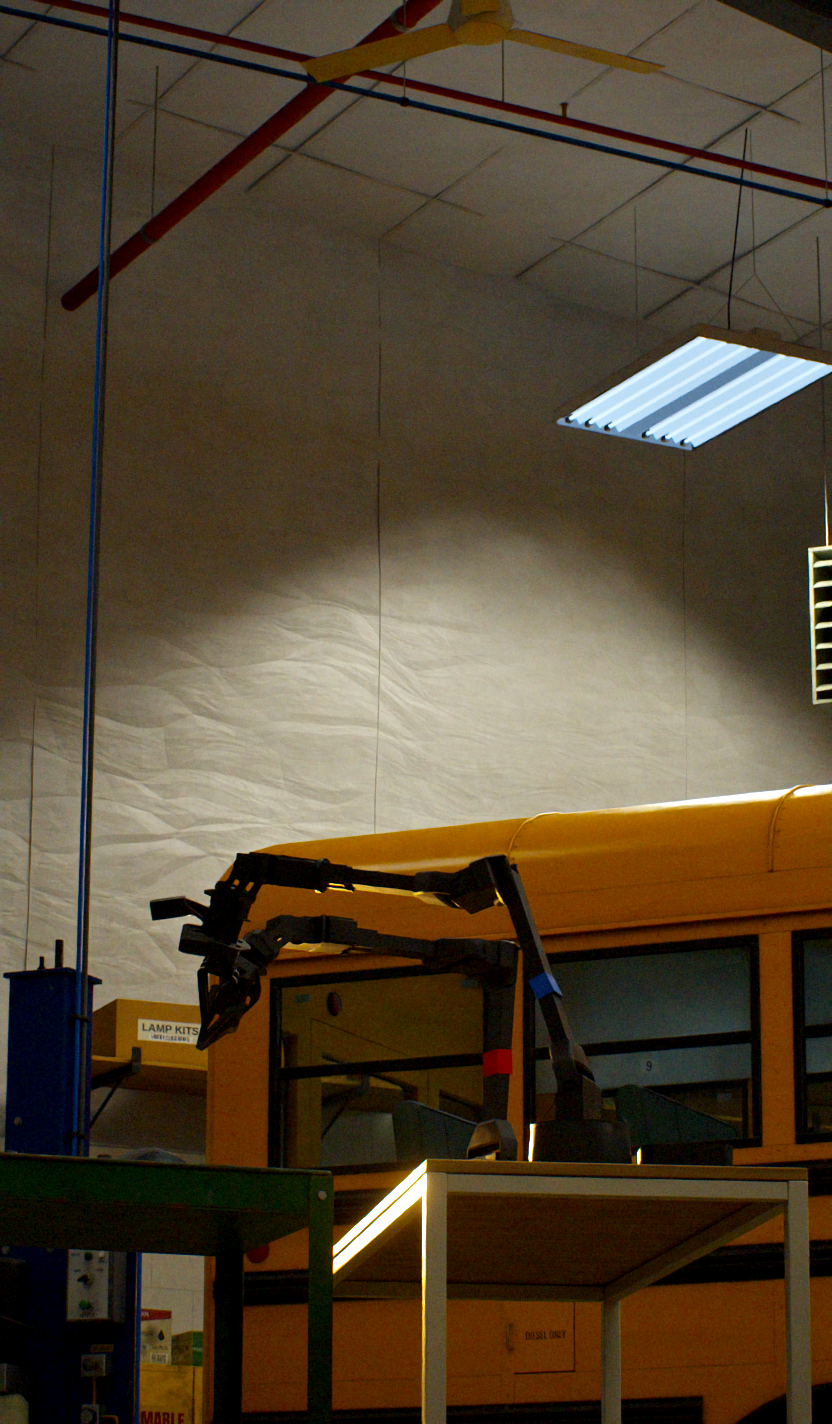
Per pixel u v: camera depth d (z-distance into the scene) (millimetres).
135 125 16802
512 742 17396
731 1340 10092
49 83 16441
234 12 15714
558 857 10714
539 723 17498
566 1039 4516
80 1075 10524
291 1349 10654
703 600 18185
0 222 16725
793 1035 10241
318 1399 4564
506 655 17503
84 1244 4930
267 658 16850
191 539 16816
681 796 17828
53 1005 10551
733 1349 10082
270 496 17084
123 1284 10187
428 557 17443
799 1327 4246
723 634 18181
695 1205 4499
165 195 17199
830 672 16831
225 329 17154
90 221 16963
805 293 17853
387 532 17380
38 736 16211
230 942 4720
